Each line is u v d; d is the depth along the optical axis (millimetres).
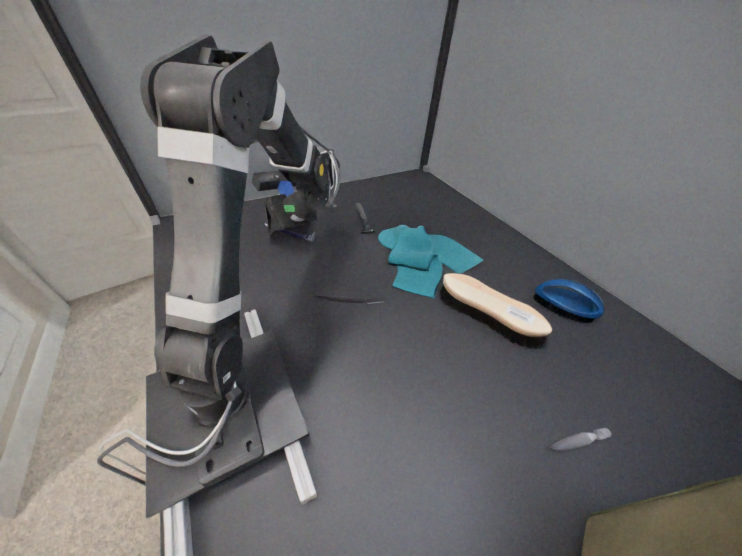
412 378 484
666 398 484
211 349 315
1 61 955
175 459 361
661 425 451
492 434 428
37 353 1195
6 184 1124
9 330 1102
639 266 599
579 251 695
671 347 560
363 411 441
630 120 543
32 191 1177
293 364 491
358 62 772
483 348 535
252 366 456
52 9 494
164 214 782
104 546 863
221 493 360
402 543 336
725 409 475
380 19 734
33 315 1242
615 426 446
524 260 730
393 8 732
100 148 1219
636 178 561
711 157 470
